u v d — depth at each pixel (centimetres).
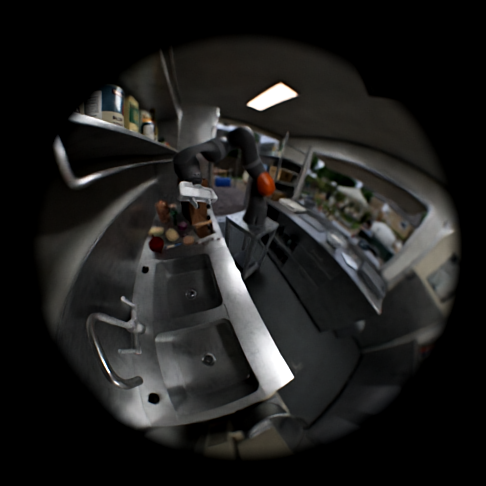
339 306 78.9
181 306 50.6
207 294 59.9
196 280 65.1
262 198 89.6
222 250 66.6
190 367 28.6
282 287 151.7
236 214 108.1
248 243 213.2
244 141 44.9
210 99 51.6
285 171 141.8
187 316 35.5
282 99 42.0
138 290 35.7
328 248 92.7
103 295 16.1
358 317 57.9
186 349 34.7
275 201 167.8
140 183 50.0
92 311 9.7
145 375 12.7
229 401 14.5
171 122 47.6
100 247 18.8
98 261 17.2
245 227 92.6
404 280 38.9
